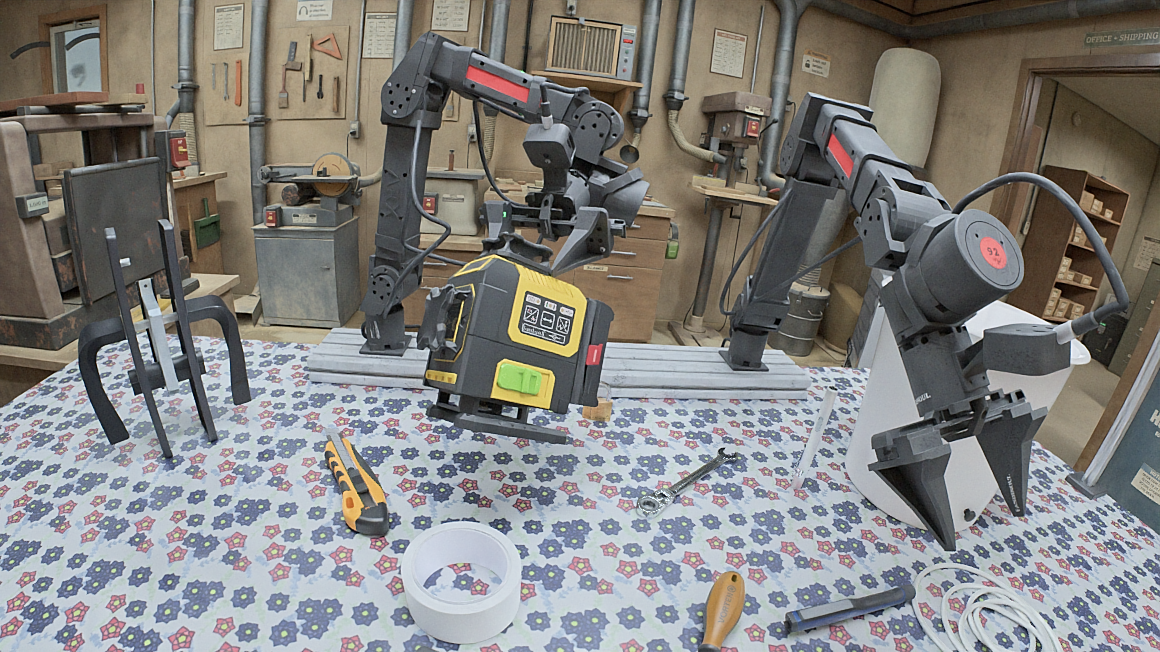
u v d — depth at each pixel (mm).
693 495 540
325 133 2630
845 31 2697
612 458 594
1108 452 524
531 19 2526
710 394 757
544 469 559
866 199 386
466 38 2527
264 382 637
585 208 483
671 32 2636
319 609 333
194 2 2142
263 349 729
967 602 378
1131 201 3491
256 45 2236
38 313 669
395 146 576
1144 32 1204
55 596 254
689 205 3090
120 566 305
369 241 2938
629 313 2664
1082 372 3455
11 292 641
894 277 319
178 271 414
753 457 621
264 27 2228
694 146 2698
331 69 2470
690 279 3296
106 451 426
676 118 2751
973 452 431
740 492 551
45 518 316
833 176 550
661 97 2795
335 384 666
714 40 2672
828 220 2689
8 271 624
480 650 330
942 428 288
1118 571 393
